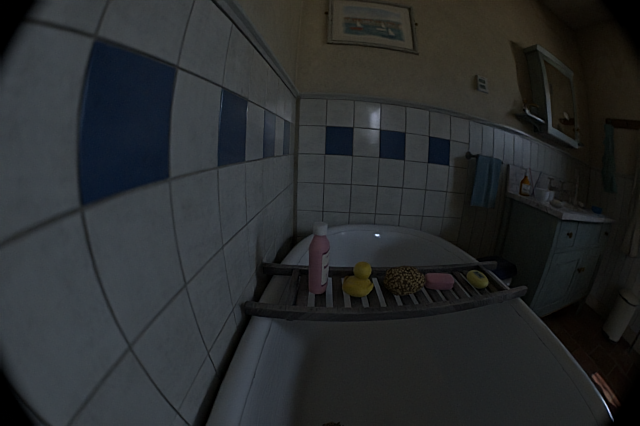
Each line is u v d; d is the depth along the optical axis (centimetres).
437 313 46.7
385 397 63.0
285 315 46.6
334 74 102.8
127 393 10.8
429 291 55.3
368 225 112.8
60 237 7.8
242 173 47.7
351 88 104.4
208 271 33.7
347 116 107.1
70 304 7.9
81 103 8.3
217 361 32.8
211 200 34.7
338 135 109.7
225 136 37.4
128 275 15.8
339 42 96.2
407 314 46.6
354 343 93.5
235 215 45.4
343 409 59.0
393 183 114.2
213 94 30.2
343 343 93.5
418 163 111.0
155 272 20.3
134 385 12.2
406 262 108.6
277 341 50.5
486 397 40.3
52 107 5.5
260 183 61.6
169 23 14.8
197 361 26.3
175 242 24.8
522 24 75.5
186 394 21.1
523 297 85.5
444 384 62.4
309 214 120.2
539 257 78.1
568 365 18.1
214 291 35.4
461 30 87.8
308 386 68.4
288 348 61.2
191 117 25.7
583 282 73.2
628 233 45.3
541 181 104.5
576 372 14.9
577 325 73.9
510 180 106.8
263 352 39.9
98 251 12.0
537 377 25.6
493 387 39.9
